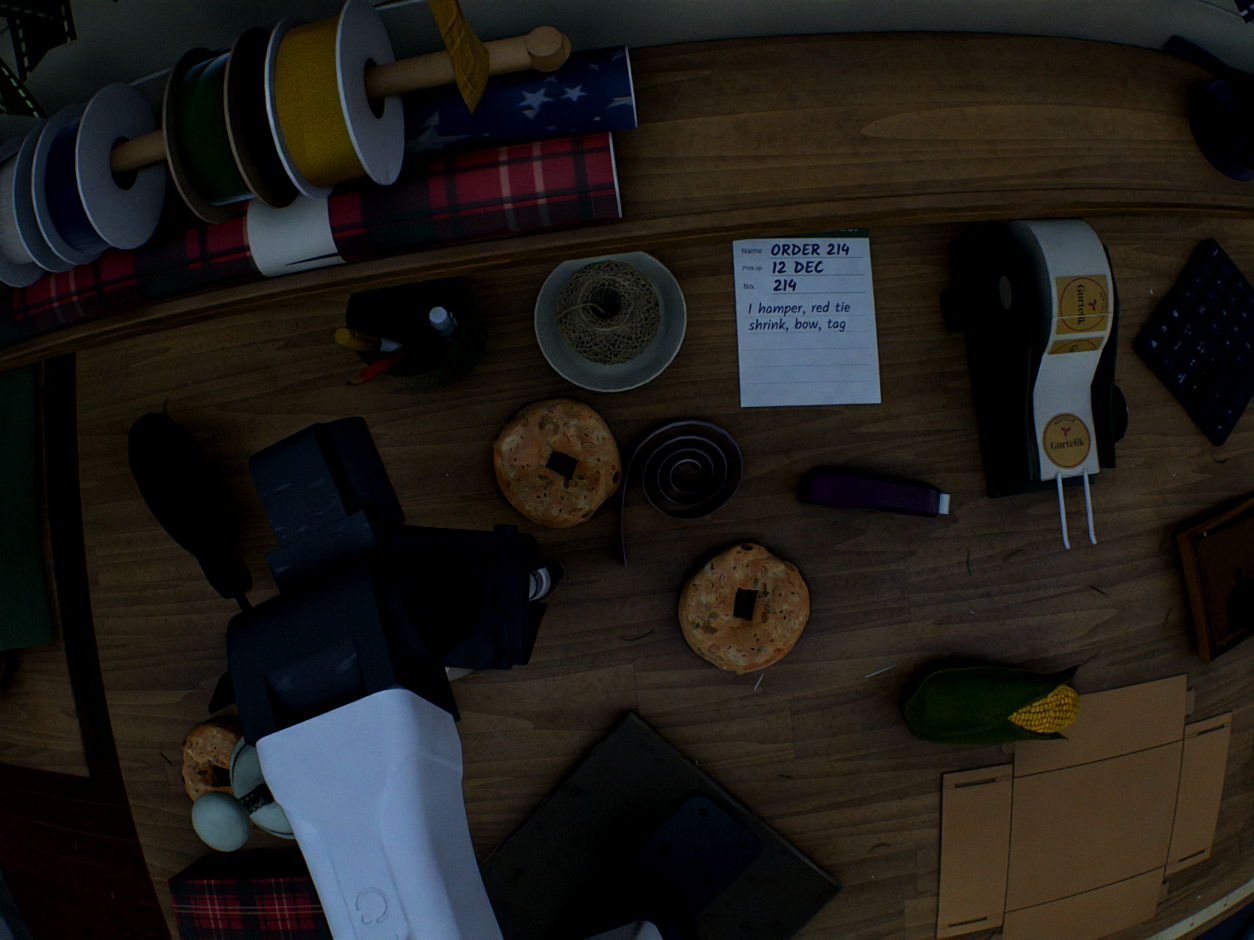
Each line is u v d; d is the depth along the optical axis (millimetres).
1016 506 676
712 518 683
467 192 383
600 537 685
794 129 419
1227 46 388
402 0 354
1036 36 420
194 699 688
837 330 687
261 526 695
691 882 641
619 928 503
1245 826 646
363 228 387
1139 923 645
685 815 645
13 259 338
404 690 309
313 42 301
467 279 701
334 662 315
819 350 687
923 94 419
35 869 1579
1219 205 400
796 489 683
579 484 667
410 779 293
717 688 675
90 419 707
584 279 632
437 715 328
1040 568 672
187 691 689
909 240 691
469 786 677
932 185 416
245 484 698
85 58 315
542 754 677
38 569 748
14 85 176
